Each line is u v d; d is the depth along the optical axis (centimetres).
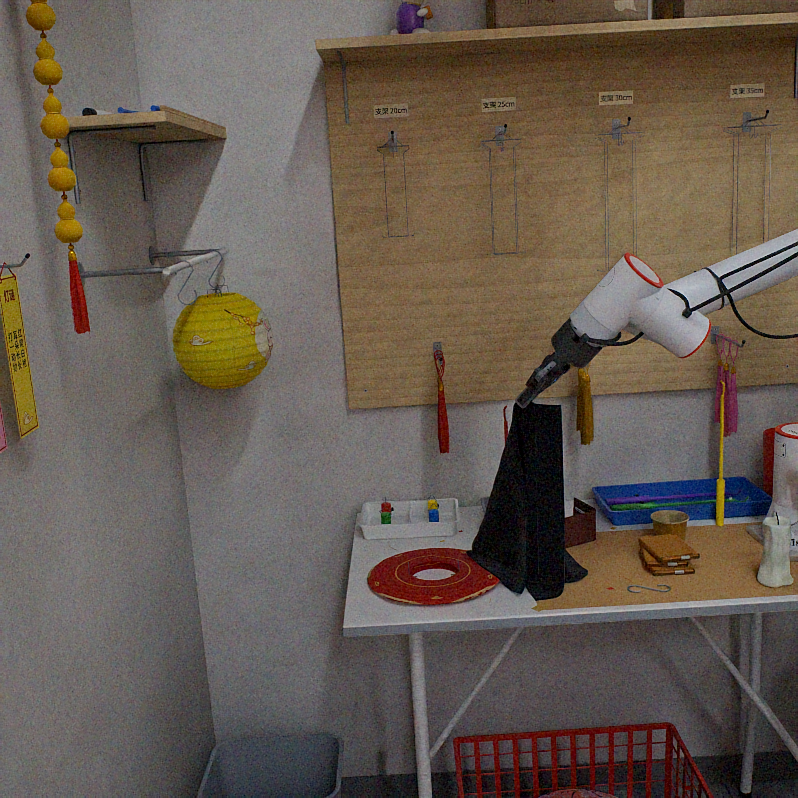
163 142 183.2
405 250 193.2
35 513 123.5
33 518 122.7
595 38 172.6
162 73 186.2
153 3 183.2
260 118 188.4
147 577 172.9
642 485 203.5
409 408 202.2
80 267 145.3
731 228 192.7
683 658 216.3
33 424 117.3
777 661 216.7
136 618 164.7
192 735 198.7
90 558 143.3
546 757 221.8
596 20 166.9
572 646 215.3
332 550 209.4
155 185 191.2
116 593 154.6
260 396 201.3
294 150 189.8
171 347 198.8
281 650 214.9
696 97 186.8
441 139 188.3
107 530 152.1
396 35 166.2
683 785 199.6
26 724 116.6
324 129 189.0
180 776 187.1
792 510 169.0
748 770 214.1
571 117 187.5
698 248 193.6
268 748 198.8
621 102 186.9
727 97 186.9
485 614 153.9
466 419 202.9
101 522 149.4
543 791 223.4
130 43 181.8
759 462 205.7
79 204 147.6
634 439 204.2
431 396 200.2
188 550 205.2
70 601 134.0
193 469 204.9
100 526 148.8
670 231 192.8
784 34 180.2
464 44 170.9
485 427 203.3
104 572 149.4
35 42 132.6
